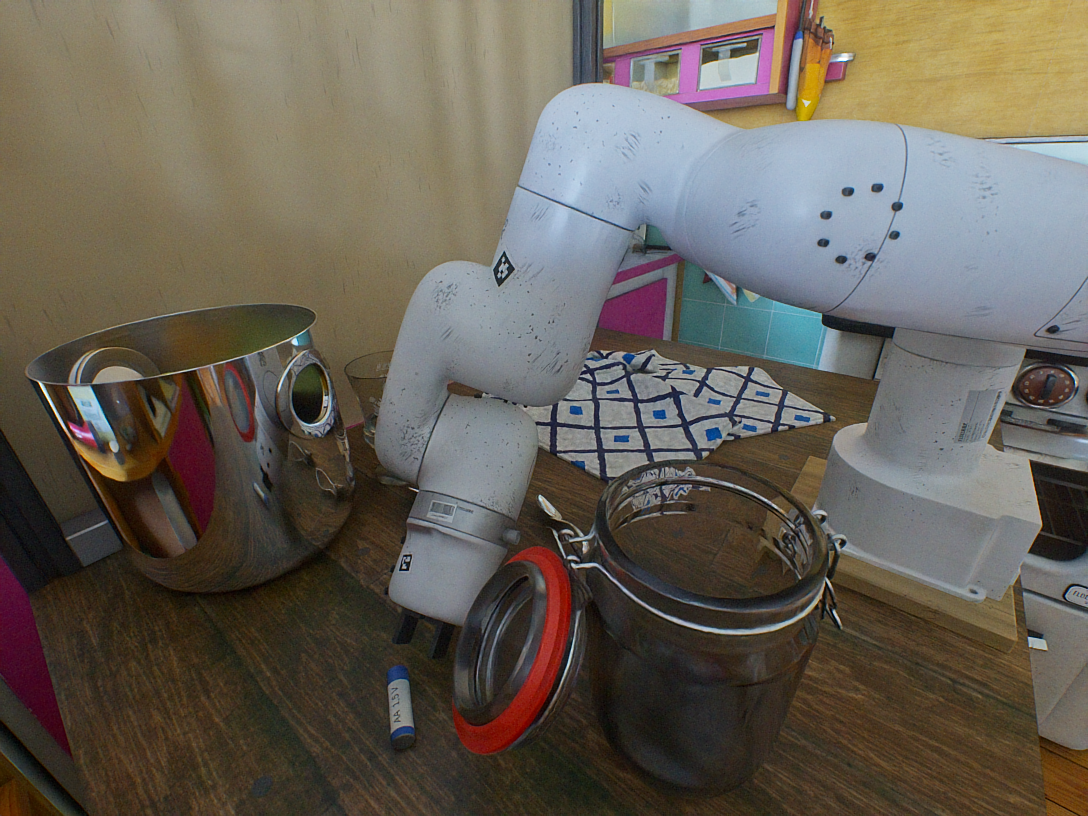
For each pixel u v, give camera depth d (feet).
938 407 1.120
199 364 1.560
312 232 1.864
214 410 1.064
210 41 1.473
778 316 4.881
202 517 1.136
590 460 1.866
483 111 2.368
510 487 1.102
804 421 2.082
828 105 4.013
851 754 0.910
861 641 1.129
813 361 4.818
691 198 0.813
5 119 1.187
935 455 1.162
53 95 1.238
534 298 0.921
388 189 2.080
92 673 1.117
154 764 0.934
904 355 1.161
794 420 2.093
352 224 1.985
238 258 1.682
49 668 1.131
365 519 1.611
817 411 2.161
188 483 1.092
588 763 0.918
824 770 0.888
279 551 1.274
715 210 0.721
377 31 1.860
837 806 0.835
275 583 1.364
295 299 1.892
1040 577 2.640
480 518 1.049
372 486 1.783
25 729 1.850
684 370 2.506
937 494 1.153
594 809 0.849
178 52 1.411
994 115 3.402
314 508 1.327
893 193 0.577
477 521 1.045
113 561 1.462
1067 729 2.902
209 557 1.185
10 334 1.281
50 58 1.213
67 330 1.381
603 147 0.812
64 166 1.294
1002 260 0.608
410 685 1.075
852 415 2.143
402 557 1.092
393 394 1.032
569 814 0.844
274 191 1.730
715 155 0.781
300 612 1.269
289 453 1.224
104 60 1.294
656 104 0.833
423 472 1.105
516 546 1.470
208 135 1.525
